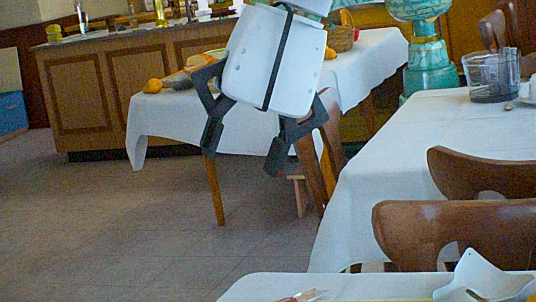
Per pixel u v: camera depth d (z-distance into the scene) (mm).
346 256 1906
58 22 7492
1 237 4410
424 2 3404
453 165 1676
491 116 2169
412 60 3586
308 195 3998
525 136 1927
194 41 5221
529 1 5634
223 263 3514
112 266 3695
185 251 3737
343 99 3434
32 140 7115
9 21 7463
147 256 3752
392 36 4268
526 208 1363
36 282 3640
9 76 7553
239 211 4183
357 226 1893
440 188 1737
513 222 1377
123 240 4032
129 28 5948
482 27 3598
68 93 5720
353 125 4749
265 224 3920
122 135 5640
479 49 6091
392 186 1853
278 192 4390
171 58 5314
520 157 1773
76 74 5646
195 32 5191
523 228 1370
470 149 1902
